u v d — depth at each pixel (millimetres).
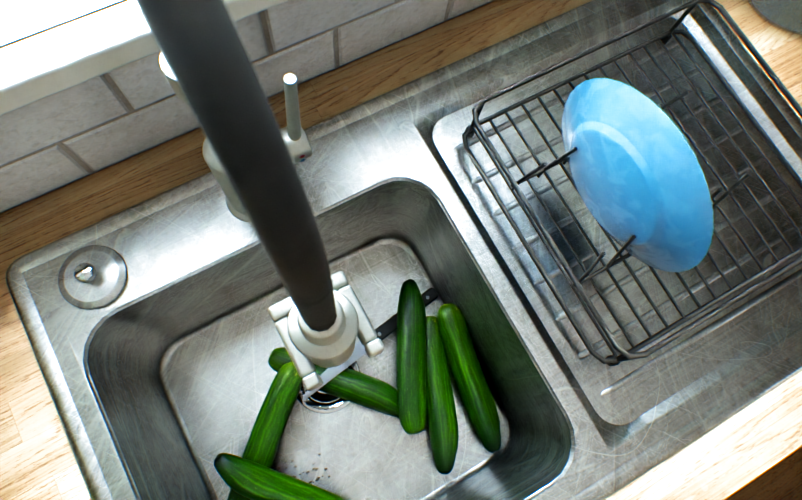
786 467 1493
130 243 607
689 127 702
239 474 645
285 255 170
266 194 150
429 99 679
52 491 540
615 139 492
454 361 729
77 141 562
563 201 640
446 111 681
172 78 374
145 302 605
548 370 603
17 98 436
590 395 605
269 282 747
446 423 720
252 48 569
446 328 728
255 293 757
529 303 627
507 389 719
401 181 655
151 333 688
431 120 675
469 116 684
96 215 615
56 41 433
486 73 695
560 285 636
